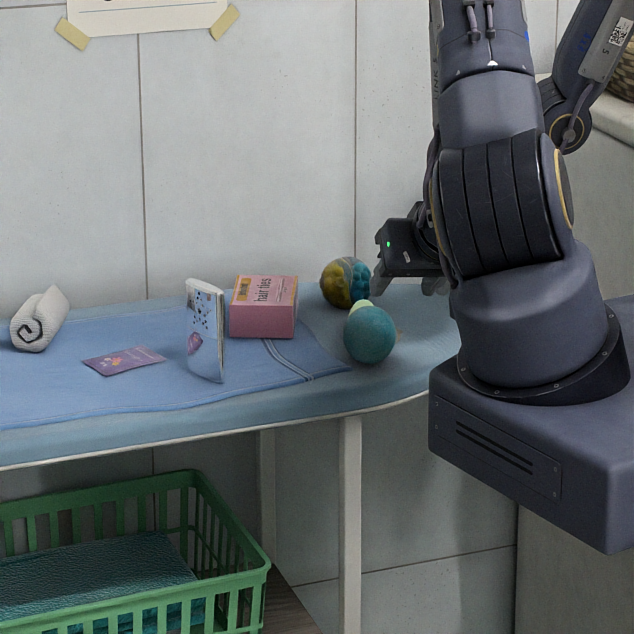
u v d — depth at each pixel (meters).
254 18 2.327
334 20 2.367
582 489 1.568
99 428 1.987
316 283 2.415
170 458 2.470
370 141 2.436
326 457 2.556
